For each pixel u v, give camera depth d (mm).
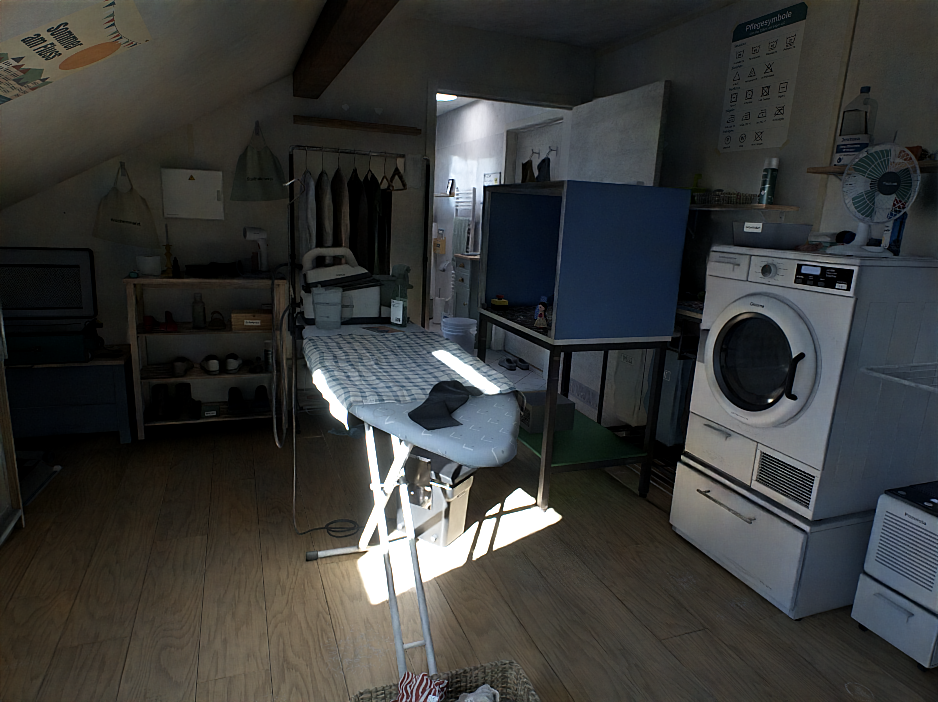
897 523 1835
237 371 3423
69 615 1870
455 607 1998
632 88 3693
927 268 1837
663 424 2980
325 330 1988
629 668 1764
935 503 1801
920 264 1822
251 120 3394
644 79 3583
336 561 2224
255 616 1906
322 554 2226
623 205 2437
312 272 2175
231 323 3517
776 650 1870
